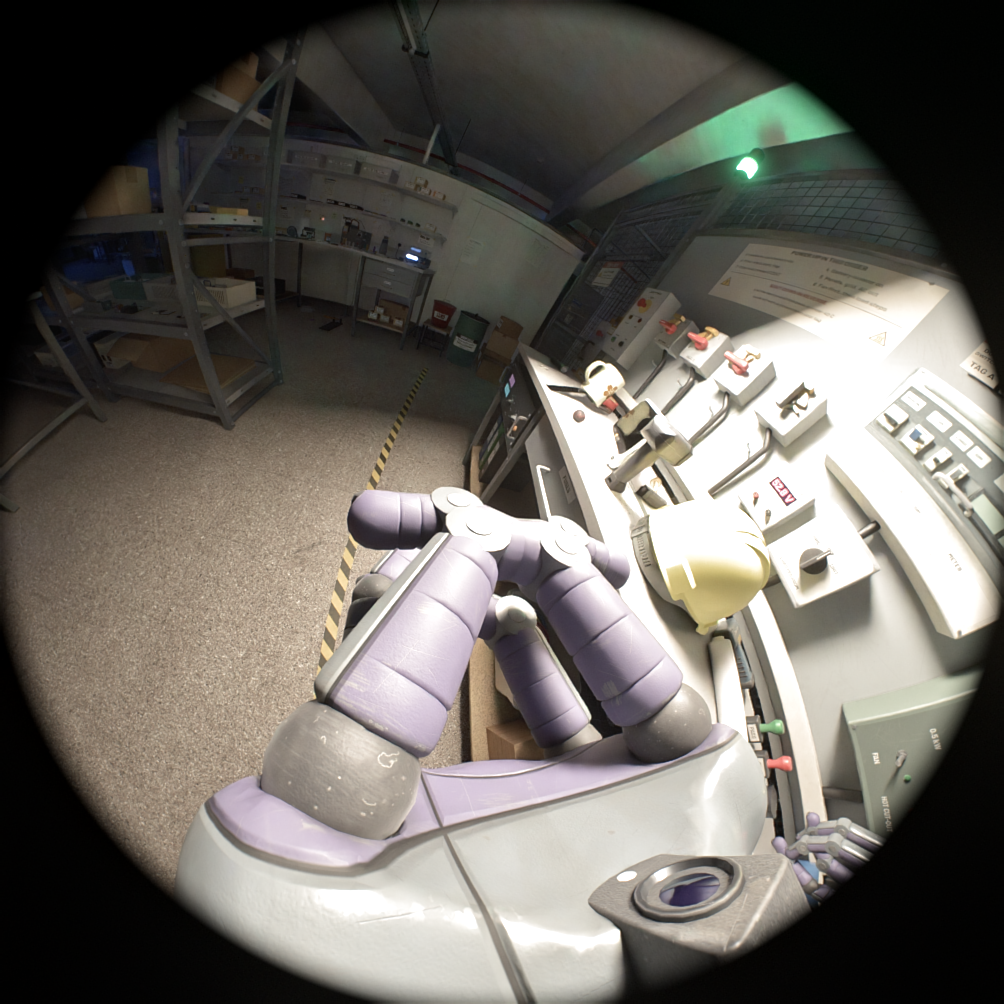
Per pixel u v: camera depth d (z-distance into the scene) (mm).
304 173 722
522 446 719
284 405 1094
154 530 420
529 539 71
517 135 1046
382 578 85
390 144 1338
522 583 73
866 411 149
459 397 2054
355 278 1855
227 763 236
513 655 80
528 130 927
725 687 213
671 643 251
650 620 258
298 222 1133
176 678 276
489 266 1974
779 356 314
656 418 314
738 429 432
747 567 203
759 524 337
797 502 267
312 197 985
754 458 371
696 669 242
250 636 506
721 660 243
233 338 1136
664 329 610
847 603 160
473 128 1050
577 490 394
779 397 278
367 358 1797
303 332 1618
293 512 833
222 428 798
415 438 1467
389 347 2106
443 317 2111
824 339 203
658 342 637
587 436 530
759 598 310
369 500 60
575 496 413
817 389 218
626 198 1455
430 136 1296
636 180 770
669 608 294
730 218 806
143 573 336
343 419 1267
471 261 1913
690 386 577
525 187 2193
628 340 761
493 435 1192
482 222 1562
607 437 572
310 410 1176
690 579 243
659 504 463
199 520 566
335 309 2221
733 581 211
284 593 653
